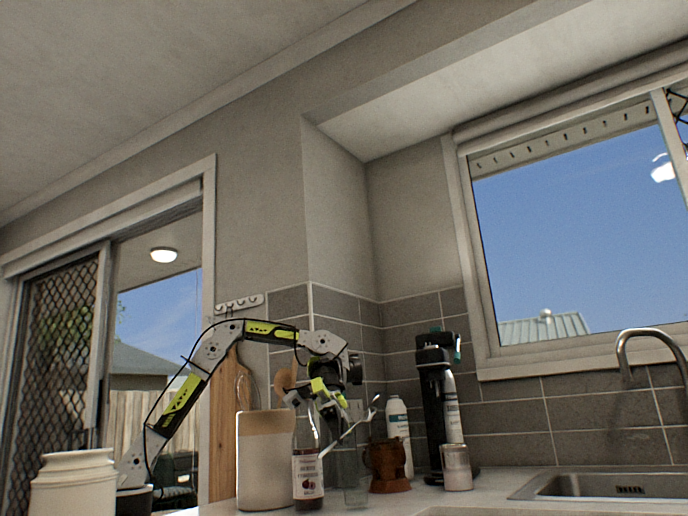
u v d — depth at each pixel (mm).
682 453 1328
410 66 1586
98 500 705
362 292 1880
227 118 2027
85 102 2051
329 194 1840
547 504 981
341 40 1752
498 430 1602
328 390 1044
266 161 1833
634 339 1513
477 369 1690
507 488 1195
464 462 1226
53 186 2703
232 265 1805
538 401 1556
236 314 1735
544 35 1497
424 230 1933
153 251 2901
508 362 1638
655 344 1422
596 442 1443
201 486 1624
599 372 1480
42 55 1780
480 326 1722
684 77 1525
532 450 1533
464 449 1239
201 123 2122
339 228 1844
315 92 1772
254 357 1642
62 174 2602
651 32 1520
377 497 1213
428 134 1991
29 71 1853
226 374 1651
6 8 1575
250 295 1719
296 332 1101
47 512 674
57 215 2674
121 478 941
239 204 1862
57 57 1795
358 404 1630
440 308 1813
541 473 1367
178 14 1650
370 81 1643
